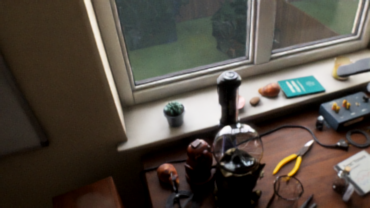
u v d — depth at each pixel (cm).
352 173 84.3
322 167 88.3
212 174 86.8
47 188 98.2
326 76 116.1
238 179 70.1
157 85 110.0
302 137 99.0
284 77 117.5
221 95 73.8
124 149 92.9
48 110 79.4
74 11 65.6
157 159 96.2
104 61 81.7
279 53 119.7
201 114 103.4
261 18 104.0
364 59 50.2
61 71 73.7
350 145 93.4
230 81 70.7
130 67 103.1
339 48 126.0
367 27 123.5
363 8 119.6
